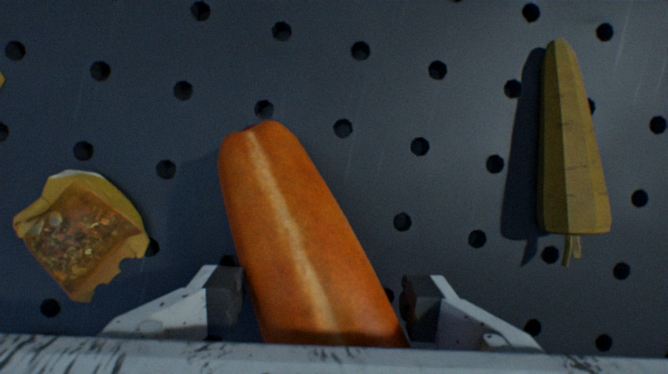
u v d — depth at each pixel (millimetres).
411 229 187
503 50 186
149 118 178
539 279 191
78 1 175
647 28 189
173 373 53
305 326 92
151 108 178
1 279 177
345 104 183
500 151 188
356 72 182
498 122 187
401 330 98
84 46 175
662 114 191
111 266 179
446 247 188
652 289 194
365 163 184
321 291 97
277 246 104
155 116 178
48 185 176
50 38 175
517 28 186
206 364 55
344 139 183
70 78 176
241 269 106
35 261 178
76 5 175
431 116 185
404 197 186
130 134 178
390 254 187
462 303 93
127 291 181
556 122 170
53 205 175
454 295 97
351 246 108
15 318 179
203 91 179
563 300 192
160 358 56
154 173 179
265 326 98
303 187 117
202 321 94
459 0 191
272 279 100
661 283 195
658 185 192
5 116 175
